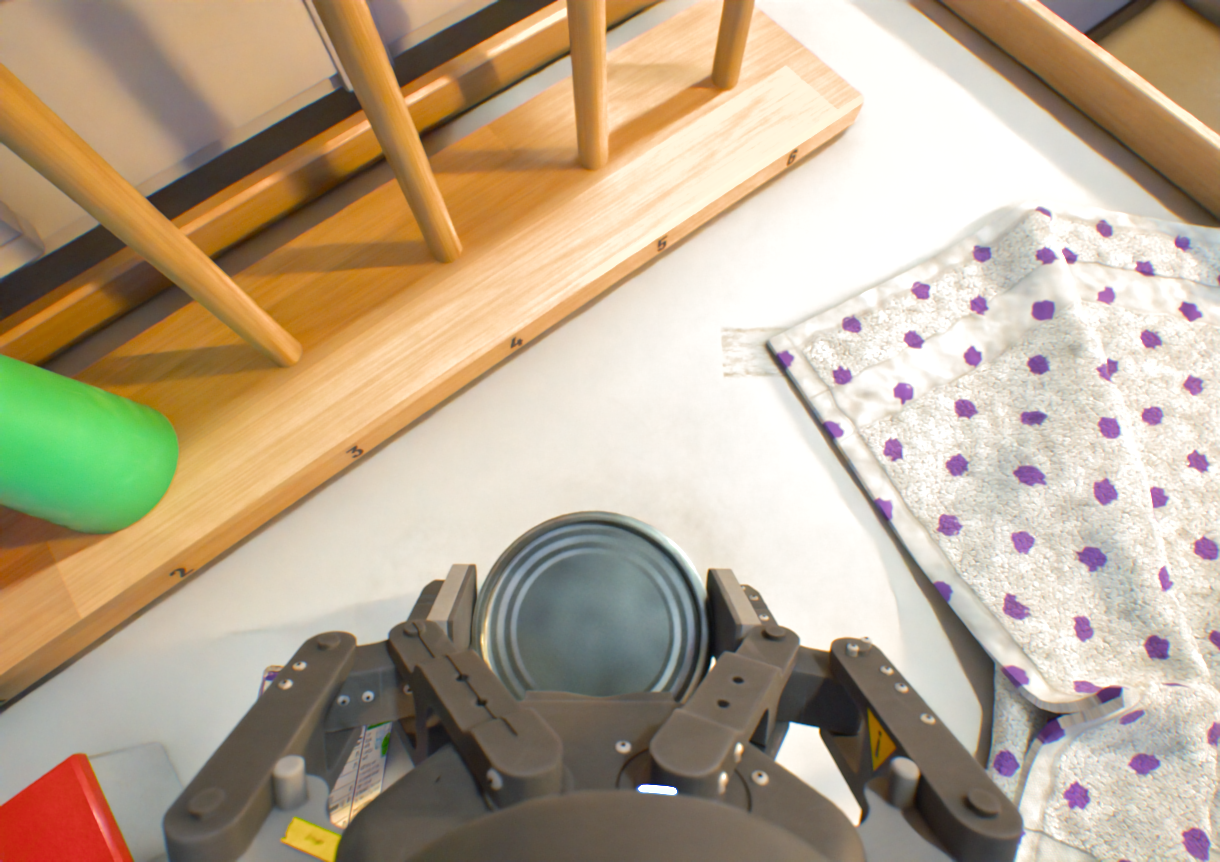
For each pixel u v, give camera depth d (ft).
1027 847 0.806
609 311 1.120
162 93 0.971
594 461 1.034
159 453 0.921
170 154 1.053
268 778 0.339
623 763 0.364
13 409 0.711
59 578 0.905
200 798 0.315
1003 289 1.091
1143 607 0.886
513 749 0.334
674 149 1.126
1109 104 1.187
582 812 0.223
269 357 0.969
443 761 0.360
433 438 1.052
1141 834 0.794
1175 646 0.870
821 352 1.071
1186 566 0.947
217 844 0.303
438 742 0.426
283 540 1.003
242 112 1.075
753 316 1.112
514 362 1.093
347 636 0.480
